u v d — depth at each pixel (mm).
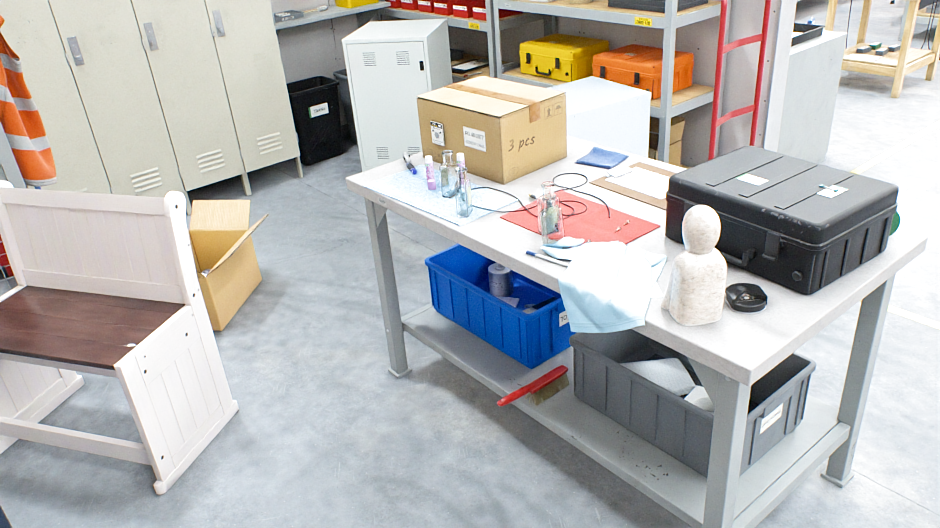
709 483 1661
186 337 2398
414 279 3452
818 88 3963
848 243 1613
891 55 5339
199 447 2505
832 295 1606
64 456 2556
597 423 2161
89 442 2403
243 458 2474
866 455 2261
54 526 2275
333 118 4907
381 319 3168
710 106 3872
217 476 2409
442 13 4624
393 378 2795
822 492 2149
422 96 2448
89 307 2462
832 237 1567
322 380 2820
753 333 1506
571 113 3192
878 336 1936
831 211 1583
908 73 5163
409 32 4144
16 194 2489
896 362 2639
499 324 2449
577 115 3202
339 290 3418
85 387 2905
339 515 2220
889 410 2426
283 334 3126
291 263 3696
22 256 2603
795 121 3924
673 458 2013
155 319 2358
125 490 2387
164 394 2323
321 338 3076
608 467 2037
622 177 2262
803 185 1711
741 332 1513
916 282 3085
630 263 1775
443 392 2696
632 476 1969
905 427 2352
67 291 2575
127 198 2342
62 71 3663
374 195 2344
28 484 2448
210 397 2546
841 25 7184
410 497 2260
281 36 4812
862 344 1951
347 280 3495
